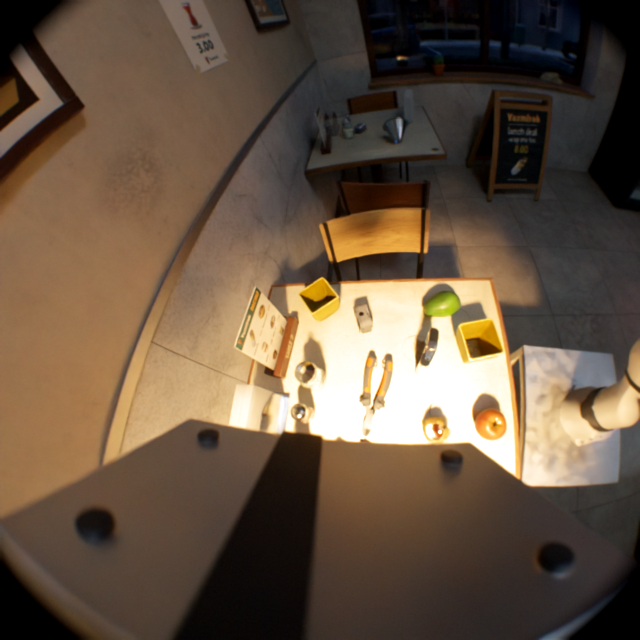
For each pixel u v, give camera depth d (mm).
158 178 381
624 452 658
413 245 861
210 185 526
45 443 188
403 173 2077
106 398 293
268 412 519
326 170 1119
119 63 233
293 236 1041
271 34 719
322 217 1503
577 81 975
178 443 50
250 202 703
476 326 503
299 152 1099
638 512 445
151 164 360
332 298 679
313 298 695
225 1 416
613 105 867
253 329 525
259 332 549
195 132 454
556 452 471
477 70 1292
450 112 1561
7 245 155
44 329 210
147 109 322
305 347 668
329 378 608
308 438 63
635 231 1126
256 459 50
